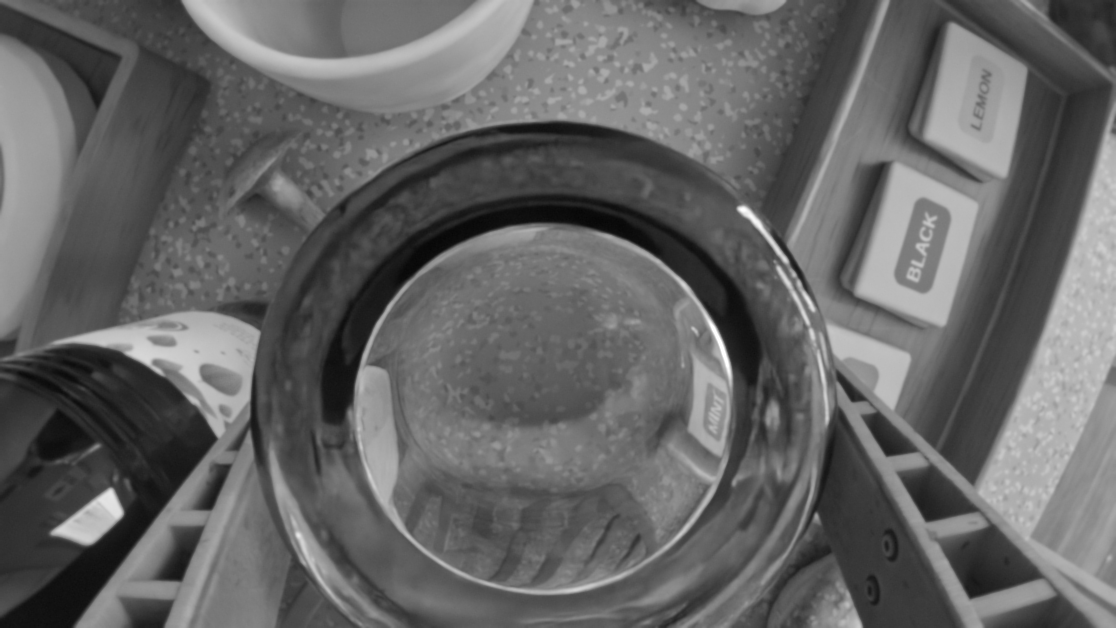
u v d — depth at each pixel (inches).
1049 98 9.34
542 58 9.06
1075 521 50.13
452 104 9.06
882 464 2.92
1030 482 10.22
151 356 4.35
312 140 8.99
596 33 9.07
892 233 8.91
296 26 7.56
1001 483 10.17
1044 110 9.36
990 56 8.74
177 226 8.98
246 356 5.49
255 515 3.08
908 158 9.30
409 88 5.90
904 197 8.87
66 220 6.81
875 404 3.30
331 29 8.44
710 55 9.18
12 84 7.08
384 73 5.21
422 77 5.68
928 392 9.69
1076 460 49.45
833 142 8.03
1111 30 8.58
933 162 9.33
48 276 6.87
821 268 9.38
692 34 9.14
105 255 7.98
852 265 9.20
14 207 7.14
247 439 3.32
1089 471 49.70
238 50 5.02
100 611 2.33
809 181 8.08
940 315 9.08
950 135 8.82
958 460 9.24
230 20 5.42
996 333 9.49
